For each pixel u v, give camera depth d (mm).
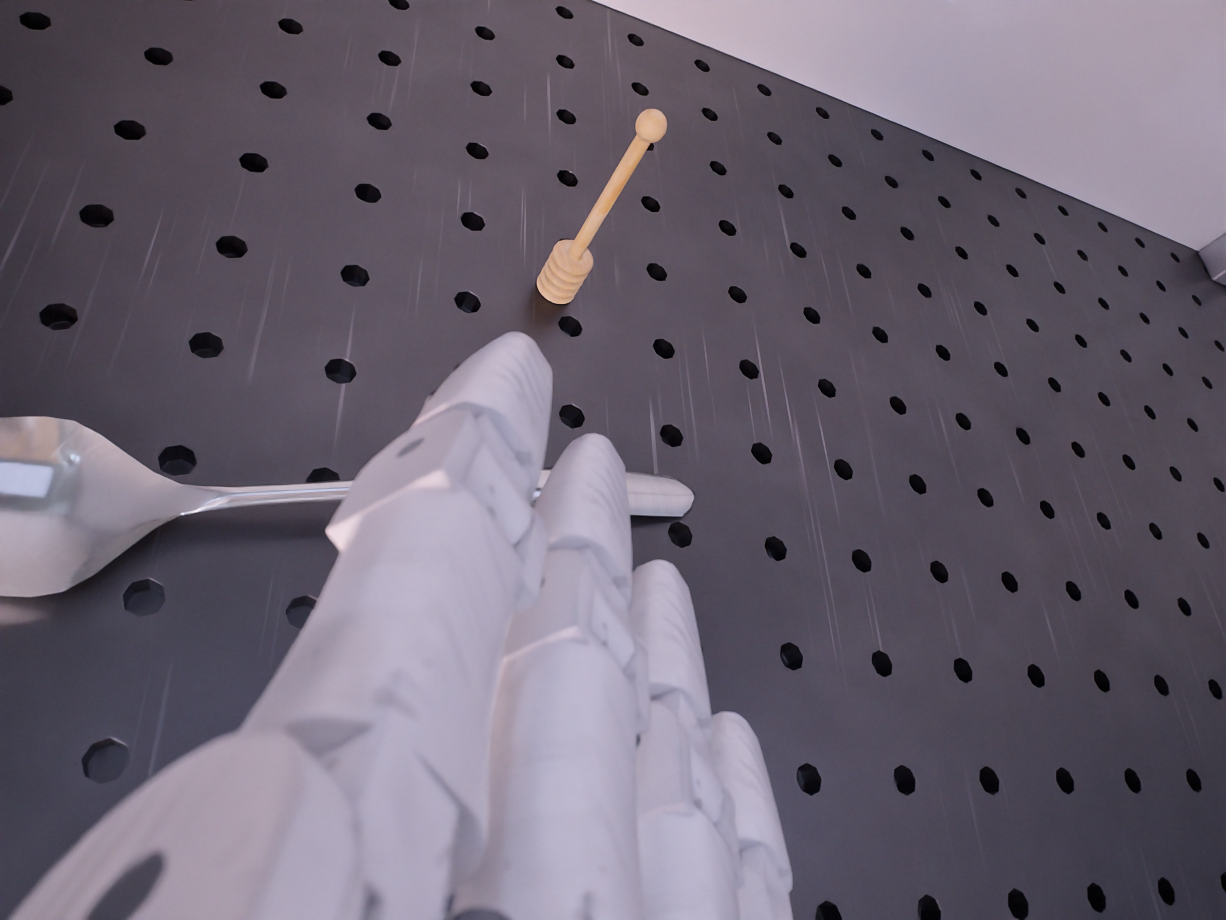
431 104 419
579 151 449
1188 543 517
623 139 471
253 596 272
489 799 58
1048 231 642
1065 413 527
